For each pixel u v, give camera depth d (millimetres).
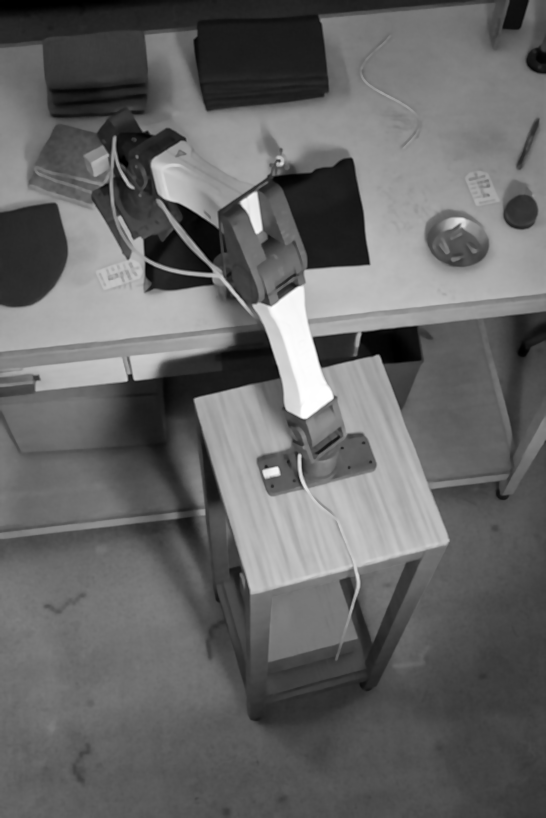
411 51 1811
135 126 1263
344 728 2270
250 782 2225
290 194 1653
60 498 2283
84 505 2277
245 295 1205
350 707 2287
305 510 1466
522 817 2200
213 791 2218
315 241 1656
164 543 2431
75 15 3058
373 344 2432
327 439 1419
